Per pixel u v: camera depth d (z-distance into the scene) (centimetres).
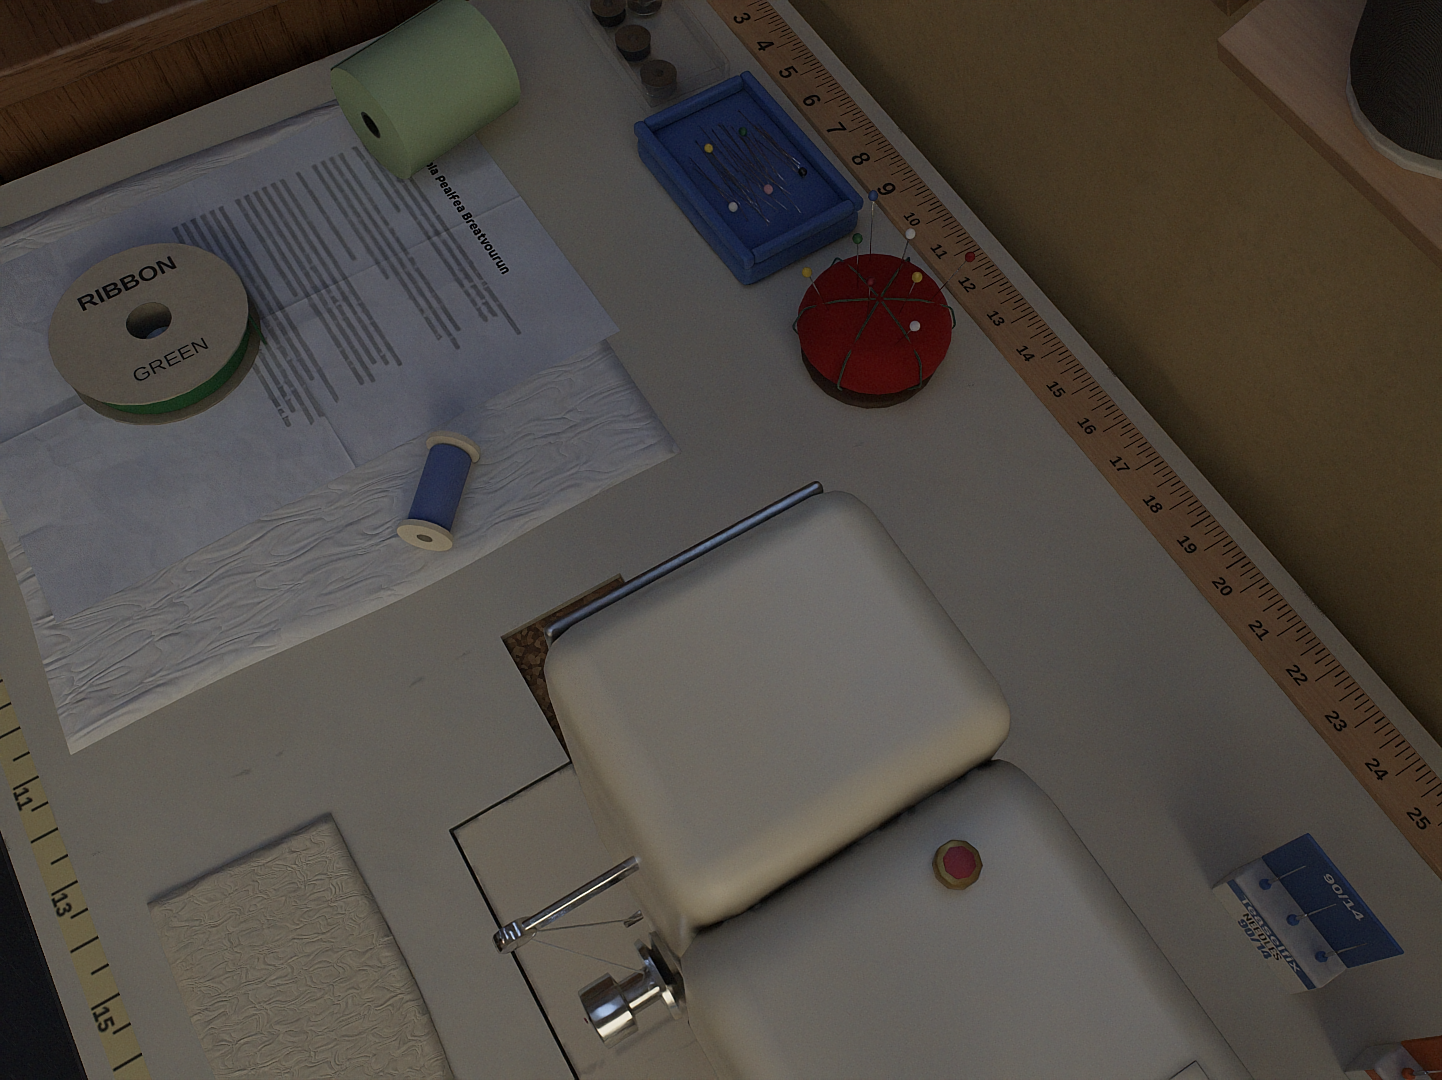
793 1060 24.3
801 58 71.3
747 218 64.5
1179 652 56.2
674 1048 48.6
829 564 28.6
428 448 58.8
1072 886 25.9
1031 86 62.5
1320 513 58.7
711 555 29.0
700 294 64.5
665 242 66.0
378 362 62.3
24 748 53.5
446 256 65.2
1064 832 26.6
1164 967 25.5
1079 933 25.5
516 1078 48.1
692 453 60.4
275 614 56.3
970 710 27.2
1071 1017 24.7
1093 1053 24.5
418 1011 49.0
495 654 55.7
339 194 67.0
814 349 59.5
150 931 50.3
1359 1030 49.3
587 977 49.7
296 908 50.6
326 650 55.7
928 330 58.8
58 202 66.6
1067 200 64.4
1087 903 25.7
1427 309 47.8
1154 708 55.0
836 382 59.8
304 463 59.7
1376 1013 49.6
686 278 65.0
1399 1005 49.7
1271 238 53.1
